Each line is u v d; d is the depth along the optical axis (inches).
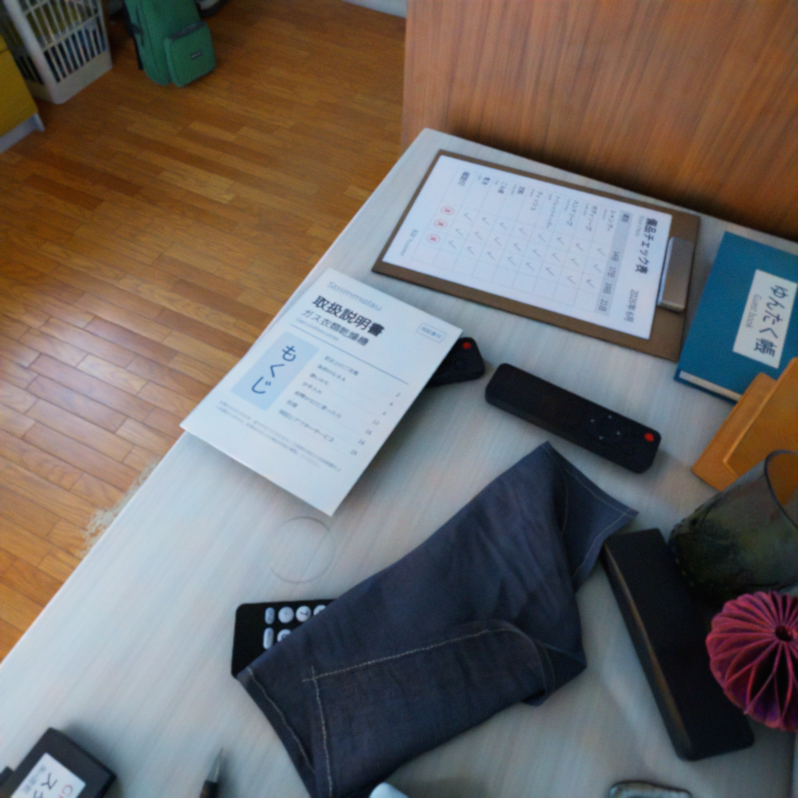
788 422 19.11
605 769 15.14
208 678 15.94
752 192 27.04
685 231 26.10
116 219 73.97
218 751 15.04
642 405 21.22
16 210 74.20
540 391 20.57
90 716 15.36
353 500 18.86
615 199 27.11
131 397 60.00
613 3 23.89
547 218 26.16
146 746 15.05
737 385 21.04
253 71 93.24
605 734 15.56
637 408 21.15
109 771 14.48
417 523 18.52
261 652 15.62
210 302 67.19
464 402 21.02
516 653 16.08
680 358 21.62
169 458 19.42
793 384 19.33
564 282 24.08
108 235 72.40
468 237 25.32
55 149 81.00
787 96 23.70
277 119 86.58
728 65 23.77
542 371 21.88
